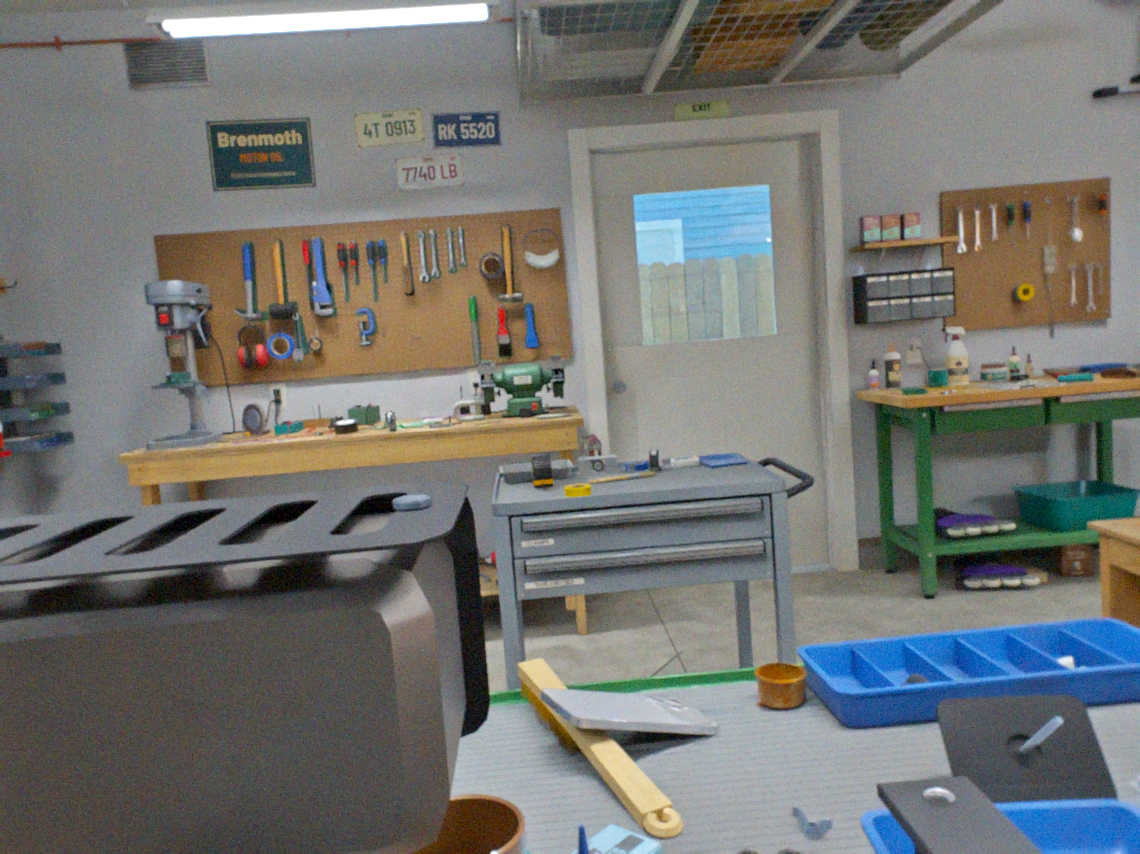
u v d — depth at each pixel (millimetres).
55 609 191
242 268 4036
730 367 4304
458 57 4014
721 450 4342
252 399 4120
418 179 4055
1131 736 807
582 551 2005
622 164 4187
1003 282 4202
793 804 731
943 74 4120
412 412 4159
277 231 4028
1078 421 3767
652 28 3503
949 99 4133
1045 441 4312
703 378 4299
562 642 3626
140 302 4055
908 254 4194
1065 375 3967
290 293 4057
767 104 4097
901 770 773
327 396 4133
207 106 3986
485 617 4029
